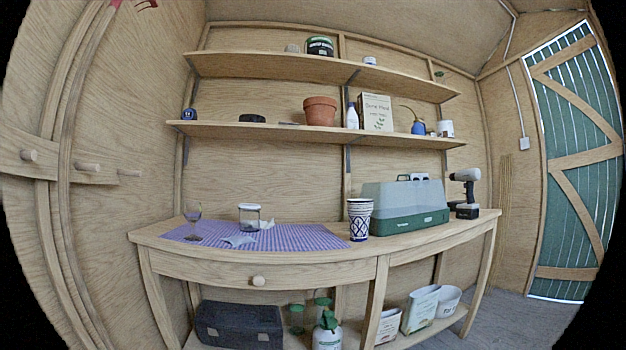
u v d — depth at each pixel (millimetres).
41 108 99
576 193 358
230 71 926
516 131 1019
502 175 1152
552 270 372
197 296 701
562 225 435
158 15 494
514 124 1038
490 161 1291
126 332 206
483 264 657
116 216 375
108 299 213
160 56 601
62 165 129
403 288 991
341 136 874
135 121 503
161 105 683
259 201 939
